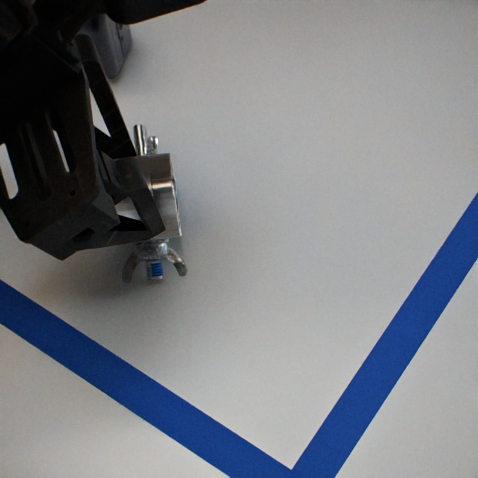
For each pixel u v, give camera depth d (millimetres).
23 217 416
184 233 558
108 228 424
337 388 515
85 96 422
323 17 624
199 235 557
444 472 495
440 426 505
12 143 433
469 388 514
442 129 585
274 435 505
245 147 582
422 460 498
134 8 396
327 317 533
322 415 509
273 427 507
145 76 607
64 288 544
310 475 495
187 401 514
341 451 500
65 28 409
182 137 586
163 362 524
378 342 526
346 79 602
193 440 505
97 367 523
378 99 595
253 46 615
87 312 538
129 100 599
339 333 529
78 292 543
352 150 580
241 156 580
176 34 621
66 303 540
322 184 570
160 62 611
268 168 576
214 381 519
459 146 579
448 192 566
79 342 530
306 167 575
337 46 614
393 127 586
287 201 566
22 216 417
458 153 577
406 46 612
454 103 593
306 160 577
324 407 511
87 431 508
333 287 541
